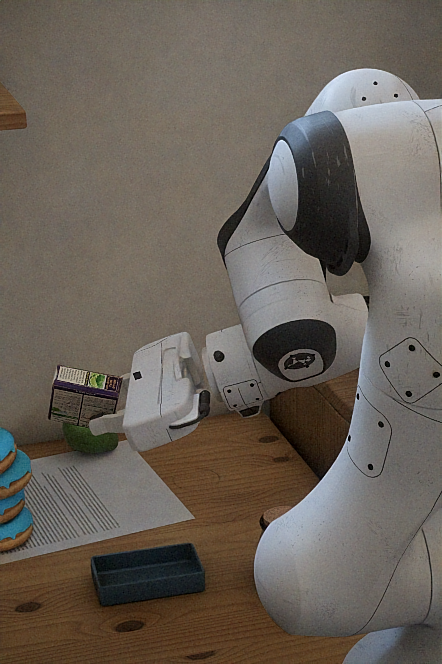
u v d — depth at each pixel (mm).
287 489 1901
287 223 1010
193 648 1556
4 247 1936
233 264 1412
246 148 1994
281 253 1387
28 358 2007
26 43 1845
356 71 1107
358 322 1431
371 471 1047
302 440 2021
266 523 1639
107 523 1822
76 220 1954
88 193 1946
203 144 1972
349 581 1073
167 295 2039
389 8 1985
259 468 1962
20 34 1838
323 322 1368
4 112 1598
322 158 973
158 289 2031
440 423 1001
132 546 1767
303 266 1387
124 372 2062
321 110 1096
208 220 2016
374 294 1004
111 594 1633
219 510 1850
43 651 1556
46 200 1931
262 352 1378
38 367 2017
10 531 1746
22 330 1989
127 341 2045
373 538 1059
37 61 1858
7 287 1959
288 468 1960
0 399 2017
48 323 1997
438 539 1100
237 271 1405
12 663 1536
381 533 1056
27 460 1762
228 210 2020
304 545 1082
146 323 2044
